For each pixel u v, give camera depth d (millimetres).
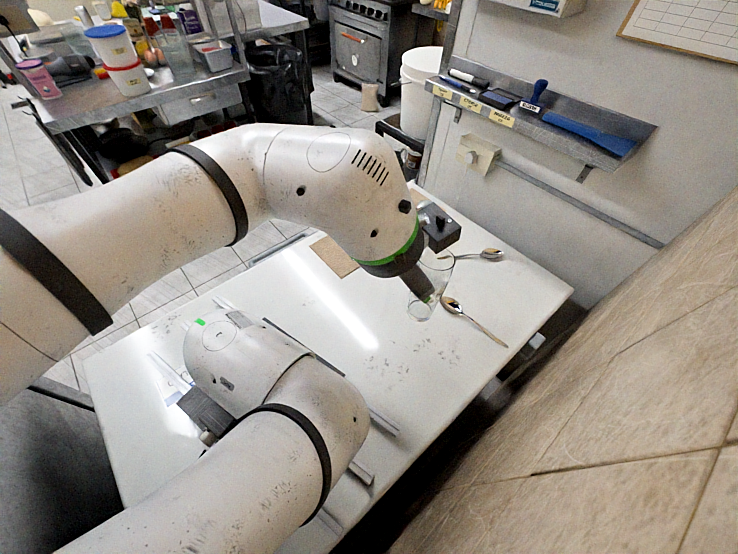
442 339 735
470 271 862
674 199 688
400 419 626
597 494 185
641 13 569
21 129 3066
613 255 848
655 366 260
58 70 1584
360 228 289
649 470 165
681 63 579
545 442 334
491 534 262
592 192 808
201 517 202
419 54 1163
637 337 360
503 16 760
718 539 108
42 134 3009
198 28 1811
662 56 593
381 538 746
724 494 120
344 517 530
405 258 375
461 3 816
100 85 1574
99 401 644
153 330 745
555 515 205
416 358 706
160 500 205
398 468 574
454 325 758
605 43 645
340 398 384
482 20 800
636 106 658
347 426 360
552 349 938
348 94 3599
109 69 1394
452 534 344
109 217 226
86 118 1417
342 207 265
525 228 1017
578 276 960
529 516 232
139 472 568
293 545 508
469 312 781
